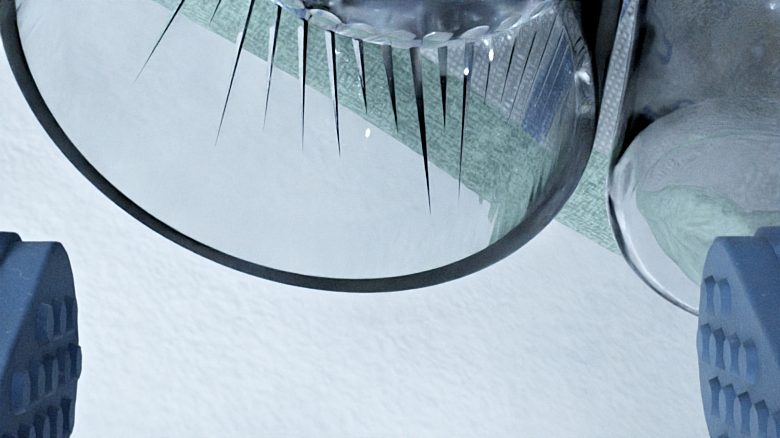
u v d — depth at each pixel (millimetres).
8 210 436
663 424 503
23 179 445
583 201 341
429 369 471
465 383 475
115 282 438
